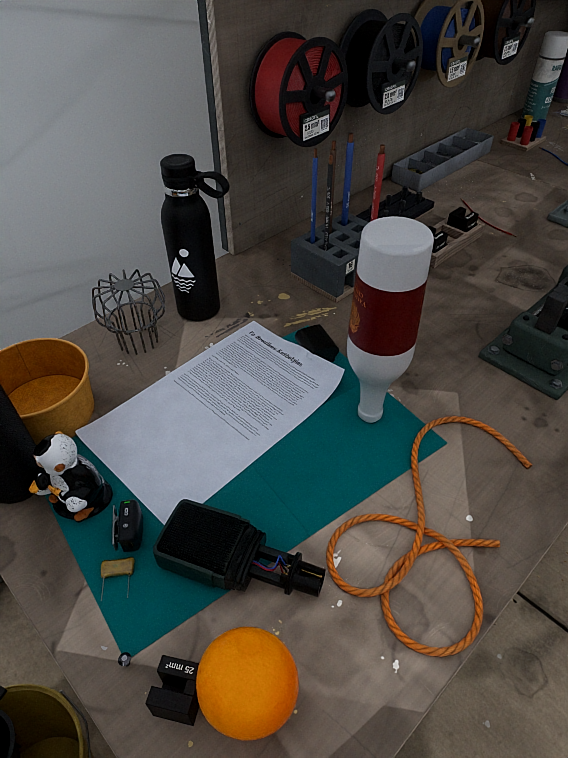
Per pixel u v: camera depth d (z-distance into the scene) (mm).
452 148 1309
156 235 1374
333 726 502
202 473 697
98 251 1280
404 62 945
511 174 1285
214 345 870
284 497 672
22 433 627
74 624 568
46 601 585
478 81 1344
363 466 703
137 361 847
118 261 1334
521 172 1292
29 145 1058
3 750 1111
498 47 1173
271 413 767
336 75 880
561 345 761
